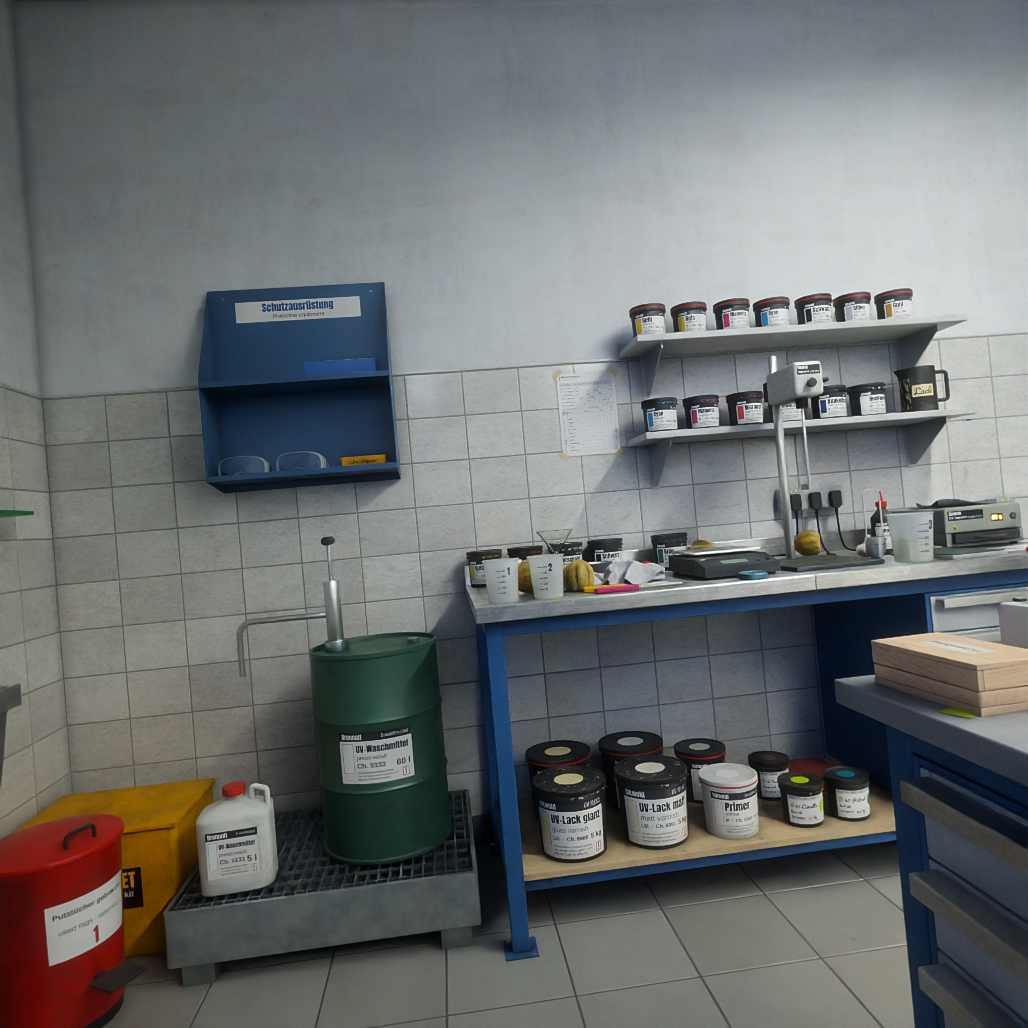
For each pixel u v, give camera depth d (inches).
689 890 81.32
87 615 93.34
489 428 99.00
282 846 84.47
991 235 106.97
